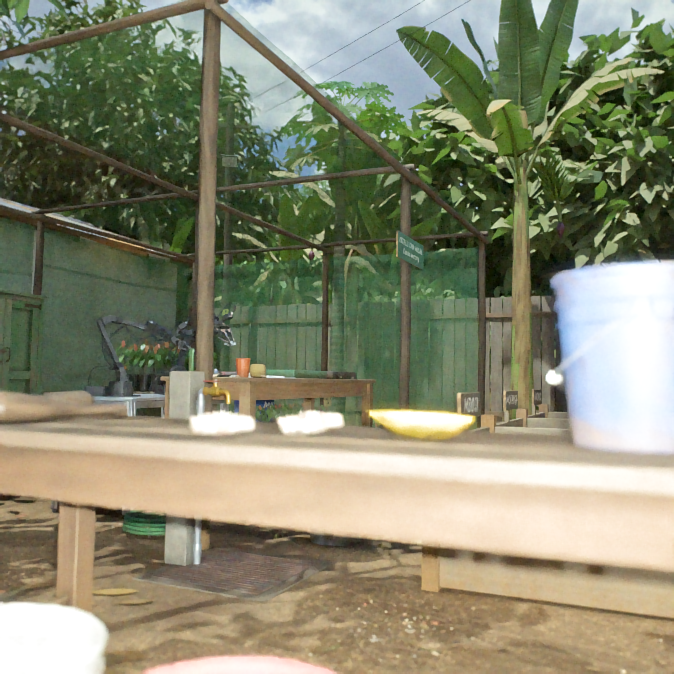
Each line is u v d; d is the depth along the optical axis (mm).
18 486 1201
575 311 1028
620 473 773
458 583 2323
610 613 2124
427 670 1693
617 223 12389
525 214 8439
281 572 2527
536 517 838
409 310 5303
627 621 2053
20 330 6190
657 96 12872
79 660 844
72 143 4745
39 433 1151
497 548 855
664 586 2064
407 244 5271
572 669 1704
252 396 3419
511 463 824
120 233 19694
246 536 3117
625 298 960
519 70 8254
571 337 1041
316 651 1804
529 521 841
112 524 3321
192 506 1046
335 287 8544
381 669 1696
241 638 1887
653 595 2075
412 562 2708
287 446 993
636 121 12418
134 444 1060
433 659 1761
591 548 810
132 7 20747
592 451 964
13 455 1211
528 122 8368
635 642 1885
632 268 953
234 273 9178
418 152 13770
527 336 8316
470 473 843
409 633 1936
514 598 2268
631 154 11469
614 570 2125
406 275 5319
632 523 794
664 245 12333
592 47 13822
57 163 18946
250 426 1162
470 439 1138
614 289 973
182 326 3893
